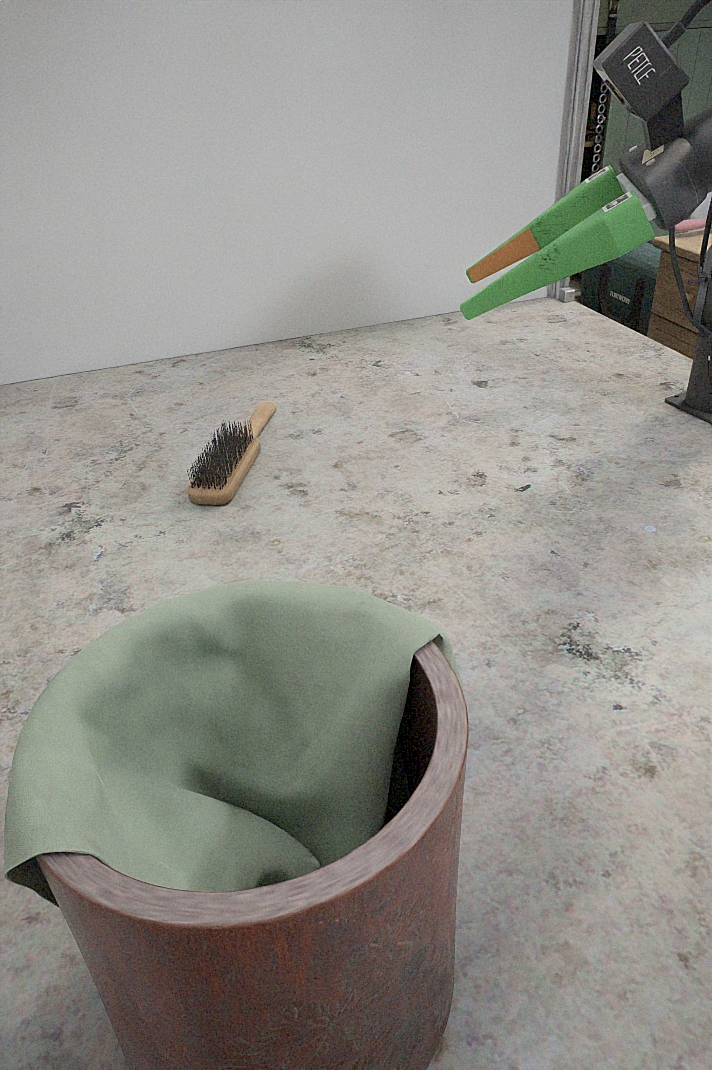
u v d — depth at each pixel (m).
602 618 0.618
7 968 0.410
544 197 1.193
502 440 0.874
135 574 0.693
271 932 0.240
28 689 0.579
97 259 1.027
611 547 0.697
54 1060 0.373
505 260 0.635
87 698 0.325
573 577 0.663
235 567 0.695
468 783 0.493
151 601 0.660
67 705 0.314
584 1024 0.376
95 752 0.338
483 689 0.560
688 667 0.570
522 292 0.542
